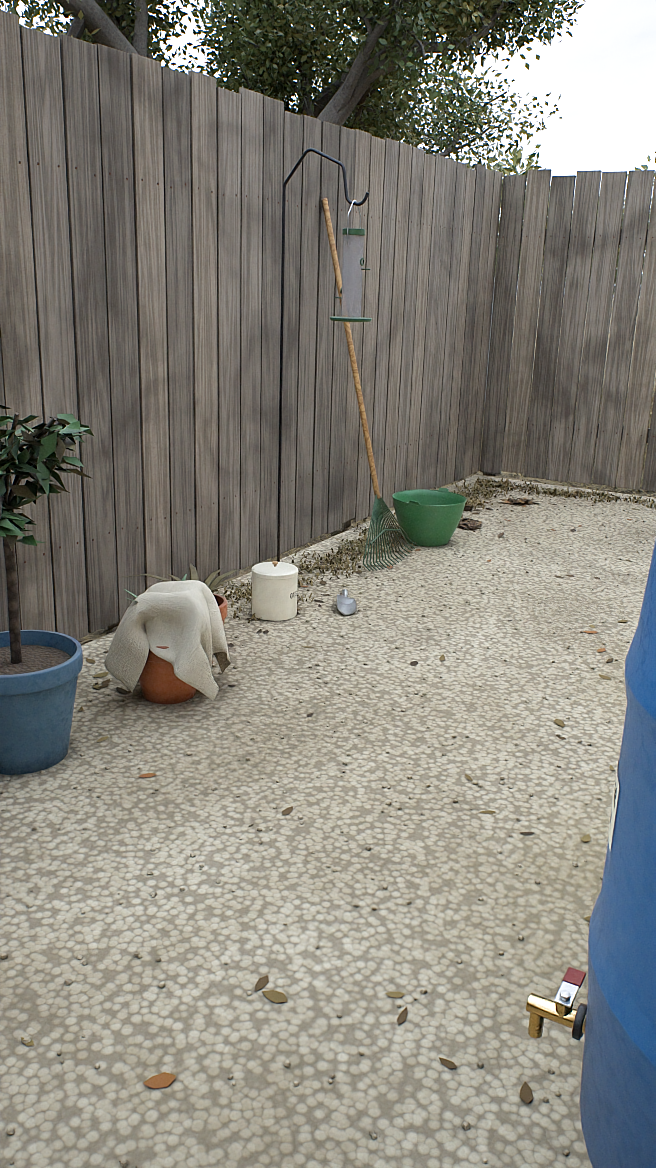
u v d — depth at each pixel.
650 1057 0.933
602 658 3.228
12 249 2.620
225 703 2.796
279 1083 1.482
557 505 5.472
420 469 5.370
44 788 2.305
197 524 3.596
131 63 2.888
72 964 1.722
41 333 2.762
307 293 3.995
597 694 2.941
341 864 2.043
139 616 2.660
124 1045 1.545
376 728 2.670
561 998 1.226
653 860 0.921
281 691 2.889
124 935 1.802
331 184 4.005
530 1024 1.258
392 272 4.645
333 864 2.042
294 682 2.957
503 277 5.827
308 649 3.224
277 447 3.999
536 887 1.986
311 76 14.321
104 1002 1.635
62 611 3.040
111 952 1.756
